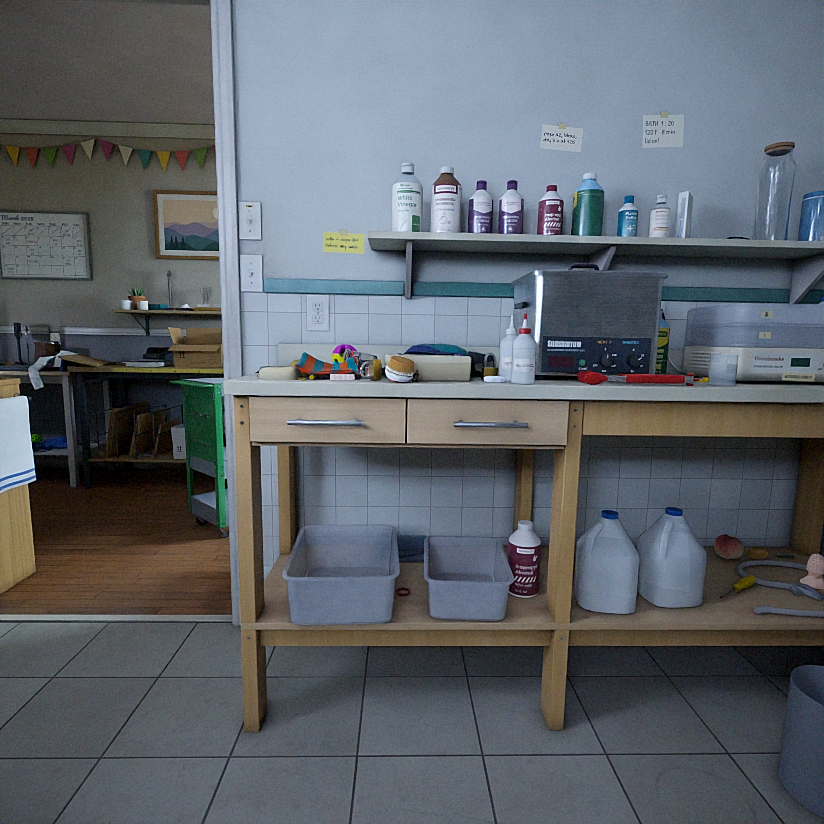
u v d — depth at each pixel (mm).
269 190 1654
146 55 2750
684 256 1709
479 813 1129
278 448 1675
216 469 2549
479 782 1208
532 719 1413
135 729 1353
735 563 1711
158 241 3769
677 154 1673
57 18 2441
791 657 1715
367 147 1644
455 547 1805
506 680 1574
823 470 1736
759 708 1471
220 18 1570
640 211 1695
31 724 1365
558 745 1324
